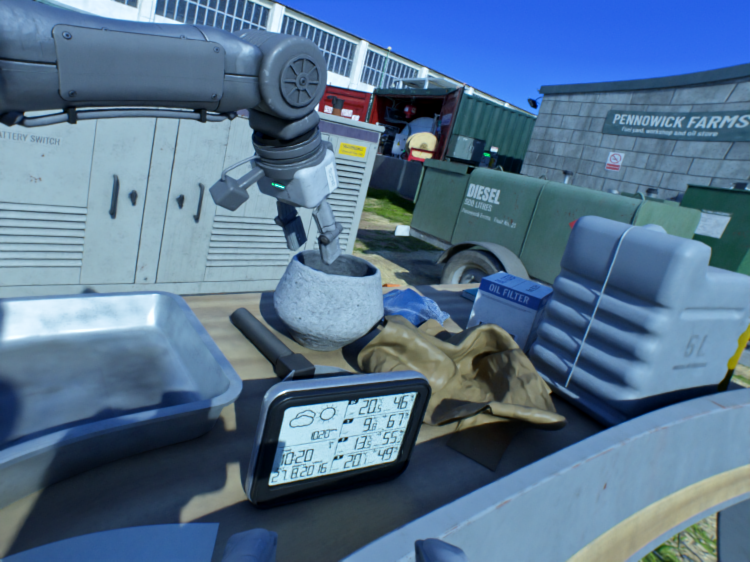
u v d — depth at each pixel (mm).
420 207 3647
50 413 354
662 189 5310
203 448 352
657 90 5444
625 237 480
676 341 468
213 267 1913
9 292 1521
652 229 499
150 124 1612
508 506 263
